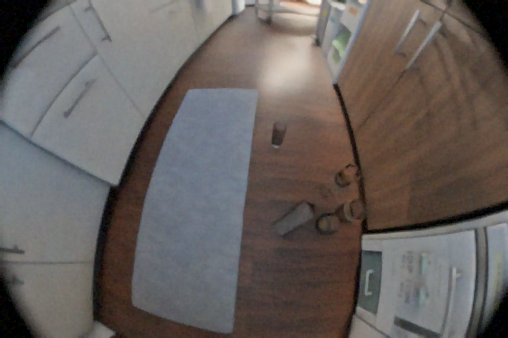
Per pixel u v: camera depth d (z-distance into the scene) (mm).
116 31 293
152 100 646
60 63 162
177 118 735
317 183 617
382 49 366
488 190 99
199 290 457
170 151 660
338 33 773
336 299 447
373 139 498
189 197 583
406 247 279
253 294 463
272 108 764
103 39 256
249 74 883
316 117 751
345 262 500
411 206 305
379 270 356
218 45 1080
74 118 273
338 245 526
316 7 2245
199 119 727
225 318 421
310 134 707
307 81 872
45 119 177
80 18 142
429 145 252
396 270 289
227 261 503
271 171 633
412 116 302
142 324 380
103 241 494
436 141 230
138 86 523
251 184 612
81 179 362
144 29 413
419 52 196
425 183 265
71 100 244
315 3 2216
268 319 426
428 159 257
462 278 107
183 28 680
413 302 197
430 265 193
